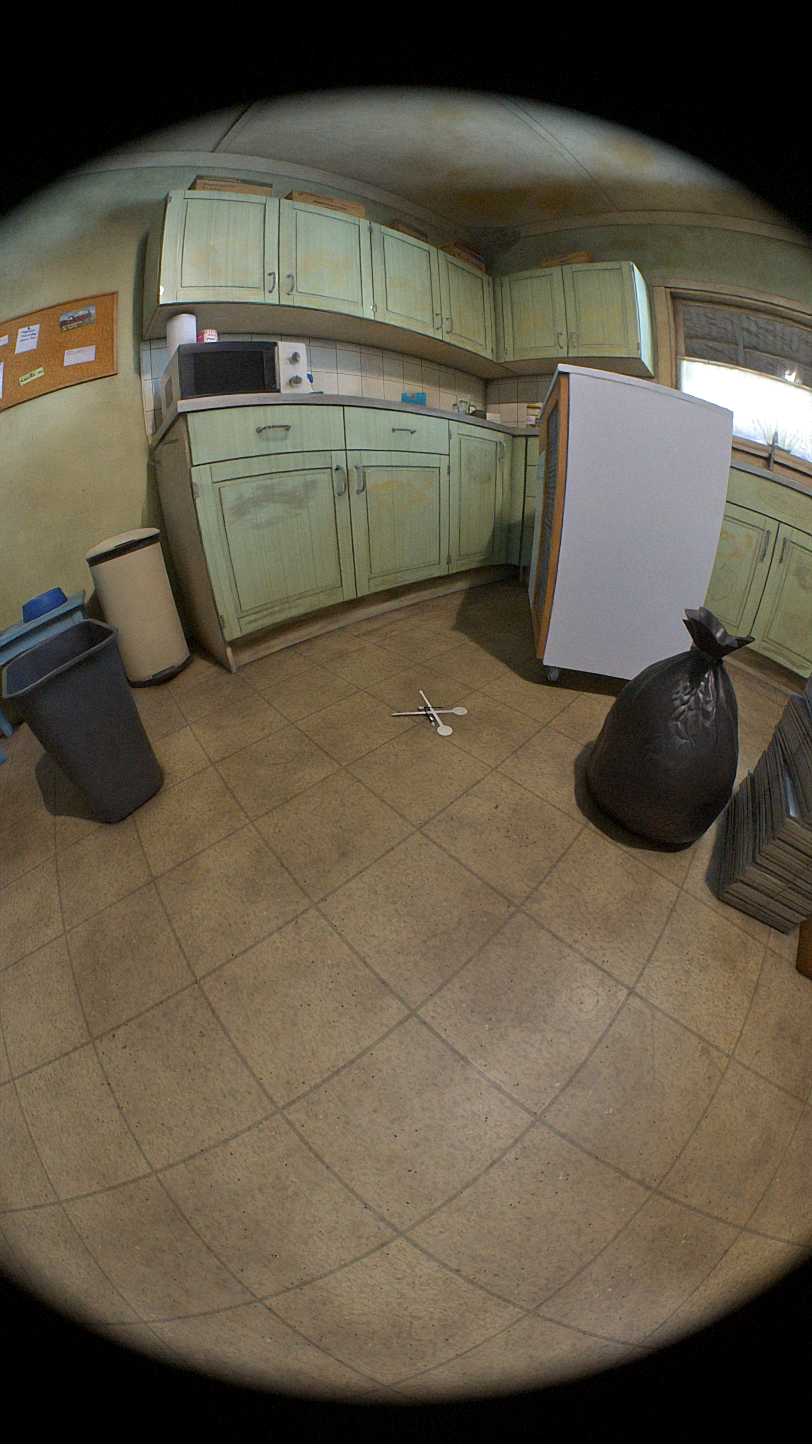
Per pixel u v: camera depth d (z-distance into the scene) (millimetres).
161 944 478
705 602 1179
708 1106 217
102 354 556
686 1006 352
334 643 1323
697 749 463
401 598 1589
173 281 392
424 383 1515
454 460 1304
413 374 1441
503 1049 365
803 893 340
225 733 919
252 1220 166
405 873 596
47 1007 340
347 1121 298
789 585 826
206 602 1089
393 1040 387
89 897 527
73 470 794
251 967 465
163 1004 400
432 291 895
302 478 975
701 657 466
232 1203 181
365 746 857
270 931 514
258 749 863
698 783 470
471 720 922
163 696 1102
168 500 1015
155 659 1135
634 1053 322
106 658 533
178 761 837
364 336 1071
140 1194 151
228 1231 143
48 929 456
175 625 1174
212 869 601
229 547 950
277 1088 327
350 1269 119
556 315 944
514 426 1825
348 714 960
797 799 356
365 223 477
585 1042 353
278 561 1082
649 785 516
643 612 796
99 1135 205
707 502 555
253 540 988
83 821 676
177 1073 321
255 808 716
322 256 567
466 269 848
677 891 508
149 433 914
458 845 635
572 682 1063
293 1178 227
